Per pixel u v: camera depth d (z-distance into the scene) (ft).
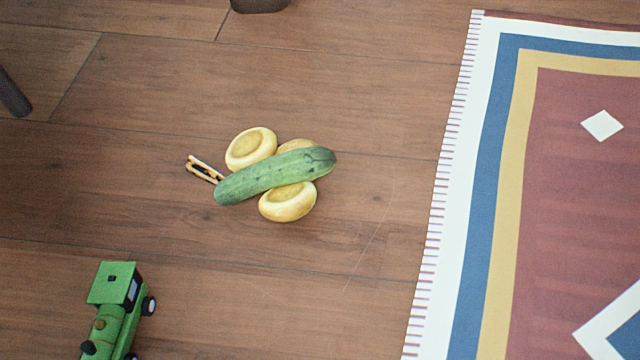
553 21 4.237
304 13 4.283
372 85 3.946
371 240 3.355
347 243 3.343
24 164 3.582
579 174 3.587
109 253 3.291
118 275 2.974
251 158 3.461
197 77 3.958
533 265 3.264
